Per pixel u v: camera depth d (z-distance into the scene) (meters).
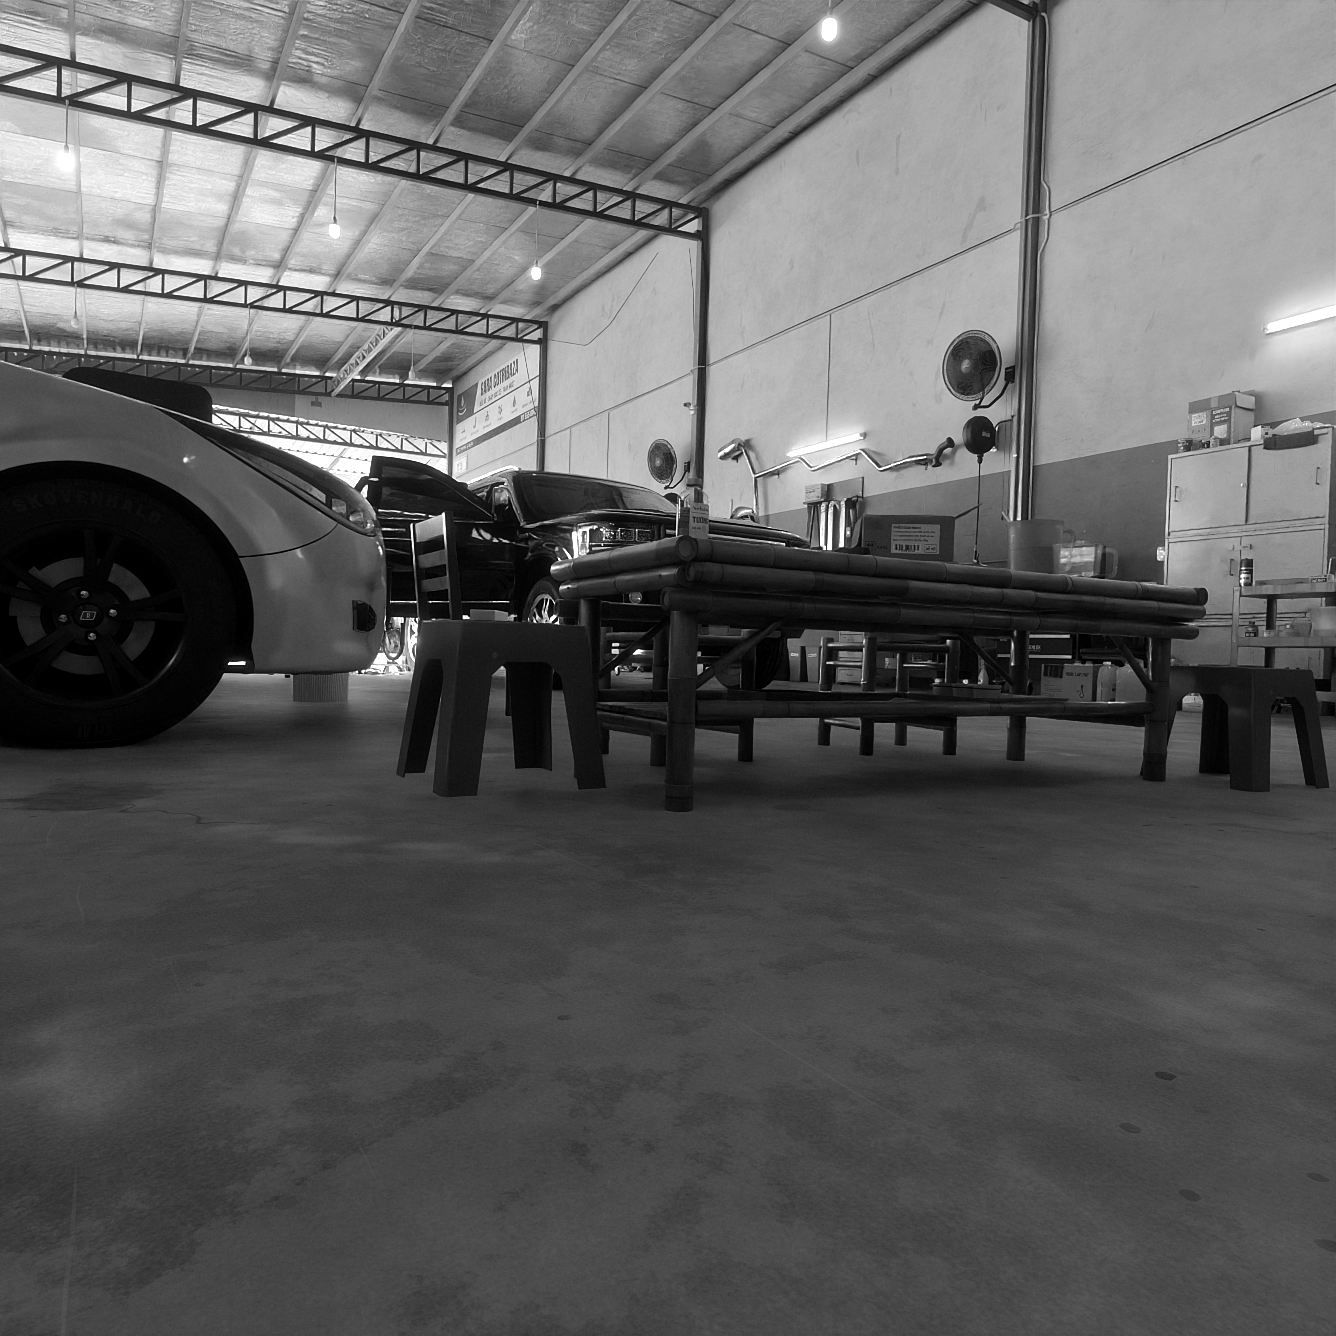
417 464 6.761
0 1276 0.367
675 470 12.410
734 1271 0.383
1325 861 1.256
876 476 9.576
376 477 6.689
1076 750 2.809
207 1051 0.573
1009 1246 0.405
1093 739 3.256
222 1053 0.571
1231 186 6.600
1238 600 5.208
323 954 0.759
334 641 2.477
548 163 11.150
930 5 8.522
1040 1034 0.638
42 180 10.966
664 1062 0.577
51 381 2.077
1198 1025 0.663
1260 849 1.328
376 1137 0.479
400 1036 0.604
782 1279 0.379
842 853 1.215
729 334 11.863
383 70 8.893
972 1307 0.366
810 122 10.494
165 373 18.287
